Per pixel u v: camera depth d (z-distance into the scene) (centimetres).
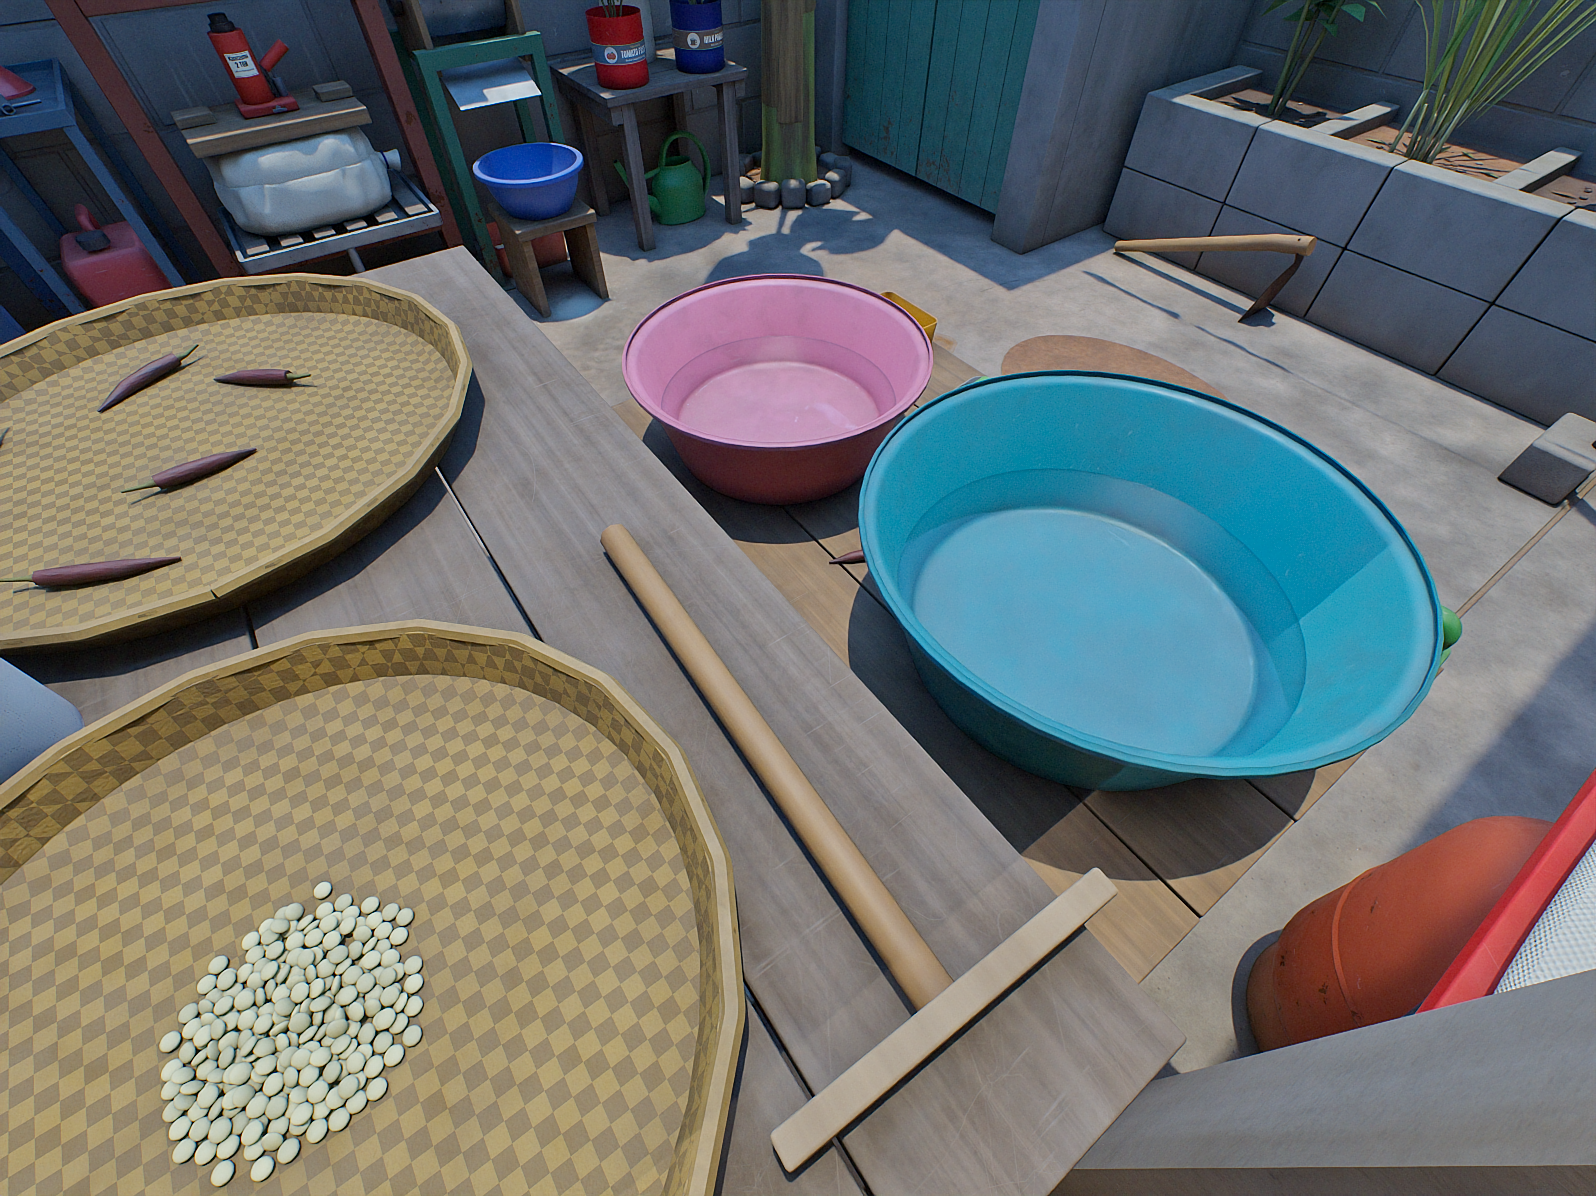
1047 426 84.0
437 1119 29.8
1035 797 68.4
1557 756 120.5
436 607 48.0
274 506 54.0
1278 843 111.3
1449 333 185.2
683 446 89.6
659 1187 28.0
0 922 34.8
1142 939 60.2
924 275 230.8
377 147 216.2
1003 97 224.0
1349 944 76.6
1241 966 100.2
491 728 41.6
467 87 189.4
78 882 36.1
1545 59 171.4
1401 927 69.9
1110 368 195.4
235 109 174.8
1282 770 49.8
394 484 50.4
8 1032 31.9
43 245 188.1
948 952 34.1
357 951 33.6
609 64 205.0
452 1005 32.5
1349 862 109.4
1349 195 189.3
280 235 182.4
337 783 39.5
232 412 61.7
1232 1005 97.1
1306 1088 34.2
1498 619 139.3
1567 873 36.3
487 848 37.1
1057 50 198.8
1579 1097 20.5
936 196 270.9
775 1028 32.2
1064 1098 30.4
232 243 180.8
